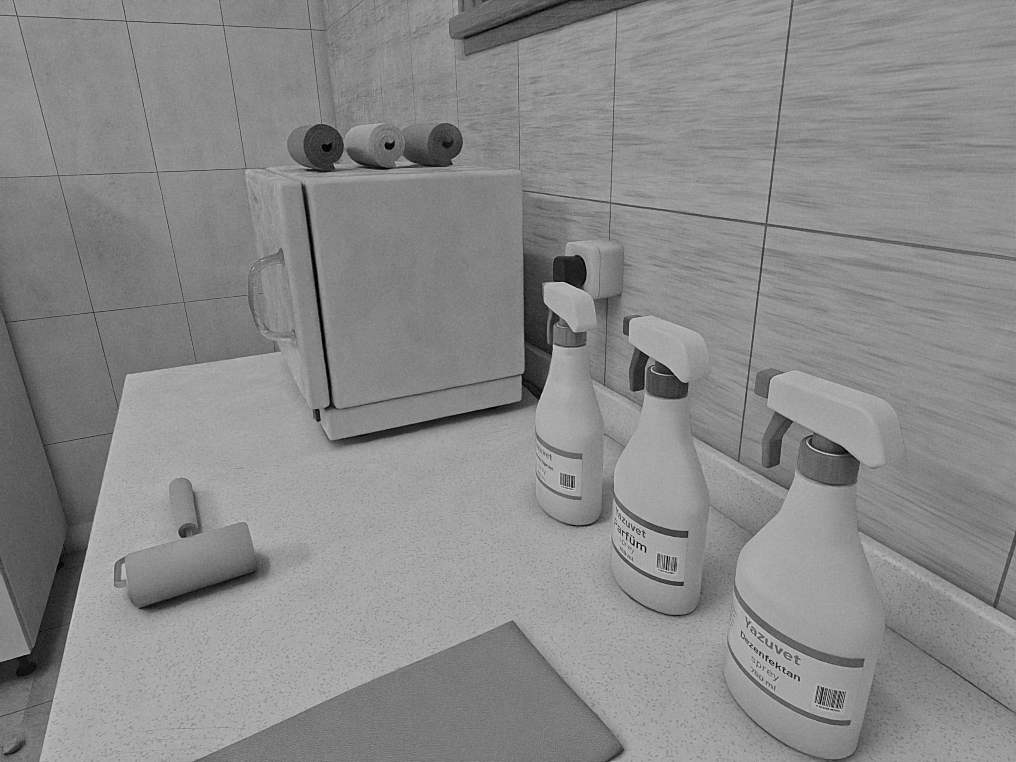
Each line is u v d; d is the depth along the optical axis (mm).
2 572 1508
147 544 650
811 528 382
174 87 1874
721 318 658
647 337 504
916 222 464
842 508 375
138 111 1854
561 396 634
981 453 451
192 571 559
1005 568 449
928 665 484
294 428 904
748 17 564
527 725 435
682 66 646
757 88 569
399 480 761
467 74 1109
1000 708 447
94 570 612
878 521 534
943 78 431
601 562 608
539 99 907
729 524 662
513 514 688
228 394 1031
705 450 689
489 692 462
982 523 458
